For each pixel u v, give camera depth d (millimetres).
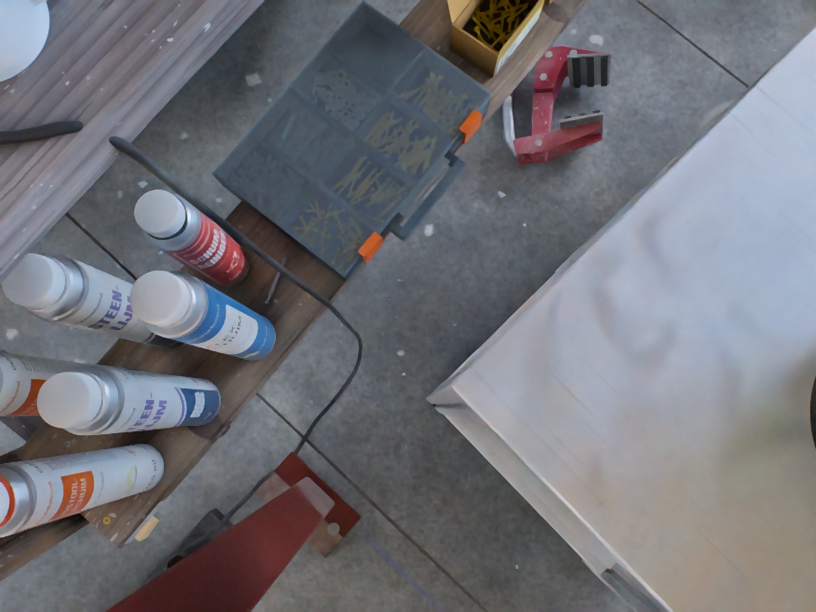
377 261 1306
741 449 400
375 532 1223
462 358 1274
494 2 913
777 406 404
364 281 1299
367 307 1291
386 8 1394
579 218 1317
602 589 1204
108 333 678
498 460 1107
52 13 411
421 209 859
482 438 1103
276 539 790
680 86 1361
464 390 407
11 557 741
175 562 1193
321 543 1209
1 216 390
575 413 404
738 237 421
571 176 1332
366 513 1228
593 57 1247
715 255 420
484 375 408
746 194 426
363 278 1300
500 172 1334
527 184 1329
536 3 873
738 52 1373
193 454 840
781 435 401
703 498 396
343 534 1211
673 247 421
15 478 546
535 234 1313
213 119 1356
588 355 410
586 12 1390
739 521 393
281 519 872
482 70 920
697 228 423
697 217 424
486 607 1200
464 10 872
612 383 407
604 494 396
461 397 411
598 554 1072
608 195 1325
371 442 1249
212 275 804
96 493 663
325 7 1395
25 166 395
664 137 1344
